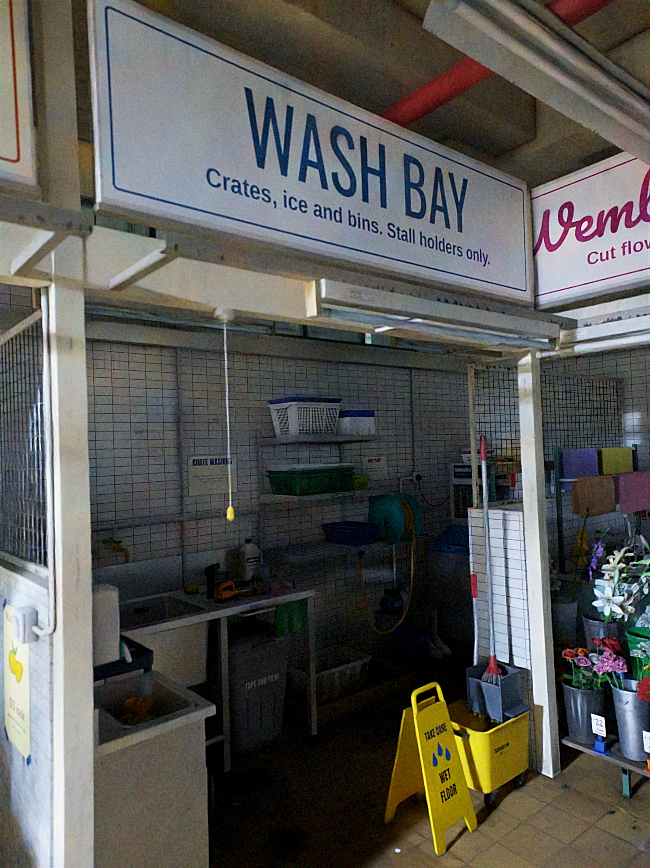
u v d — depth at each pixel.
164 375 3.648
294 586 3.527
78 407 1.660
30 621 1.729
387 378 4.865
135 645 2.486
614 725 3.474
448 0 1.582
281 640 3.464
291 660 4.067
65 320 1.649
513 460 5.219
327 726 3.669
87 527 1.663
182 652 3.047
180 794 1.870
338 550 3.927
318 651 4.211
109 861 1.732
